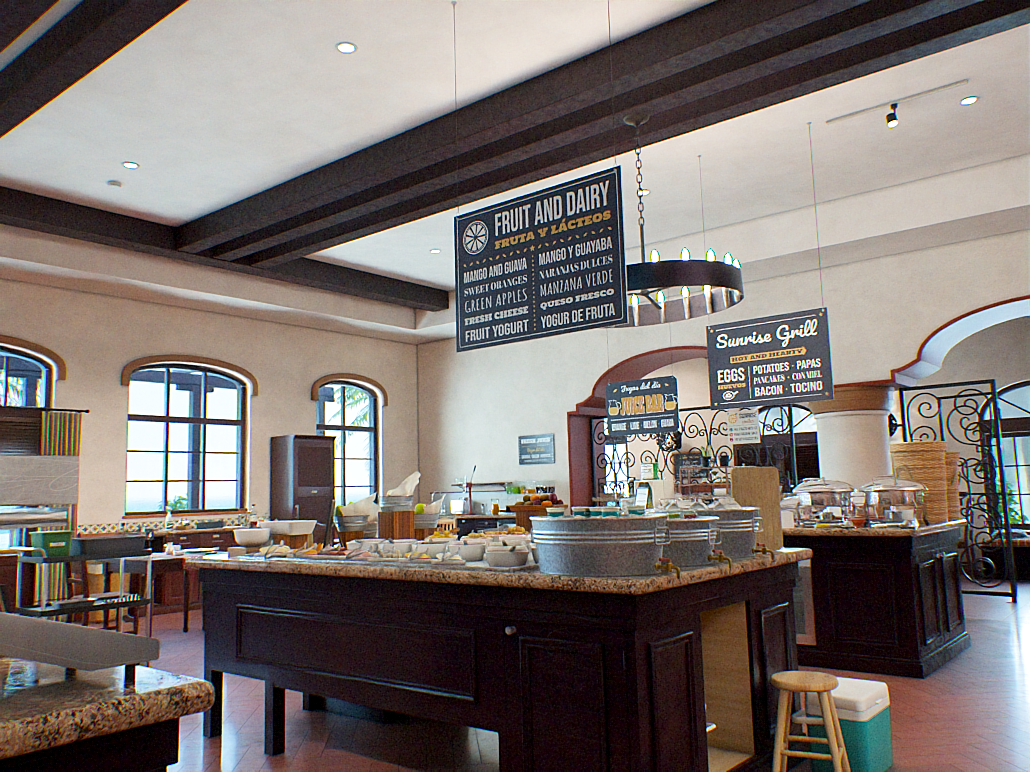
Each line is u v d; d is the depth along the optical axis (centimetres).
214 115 624.4
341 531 495.6
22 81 525.9
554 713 303.4
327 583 385.5
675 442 1370.7
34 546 588.9
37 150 677.0
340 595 381.1
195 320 1050.3
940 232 816.4
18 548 581.7
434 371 1312.4
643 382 1025.4
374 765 386.5
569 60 559.4
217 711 444.4
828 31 494.1
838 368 918.1
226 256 902.5
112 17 453.0
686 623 312.7
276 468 1101.6
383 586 361.8
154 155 693.2
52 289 922.5
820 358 646.3
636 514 310.1
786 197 838.4
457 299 468.7
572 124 609.4
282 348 1145.4
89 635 136.8
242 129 649.3
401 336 1270.6
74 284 917.0
